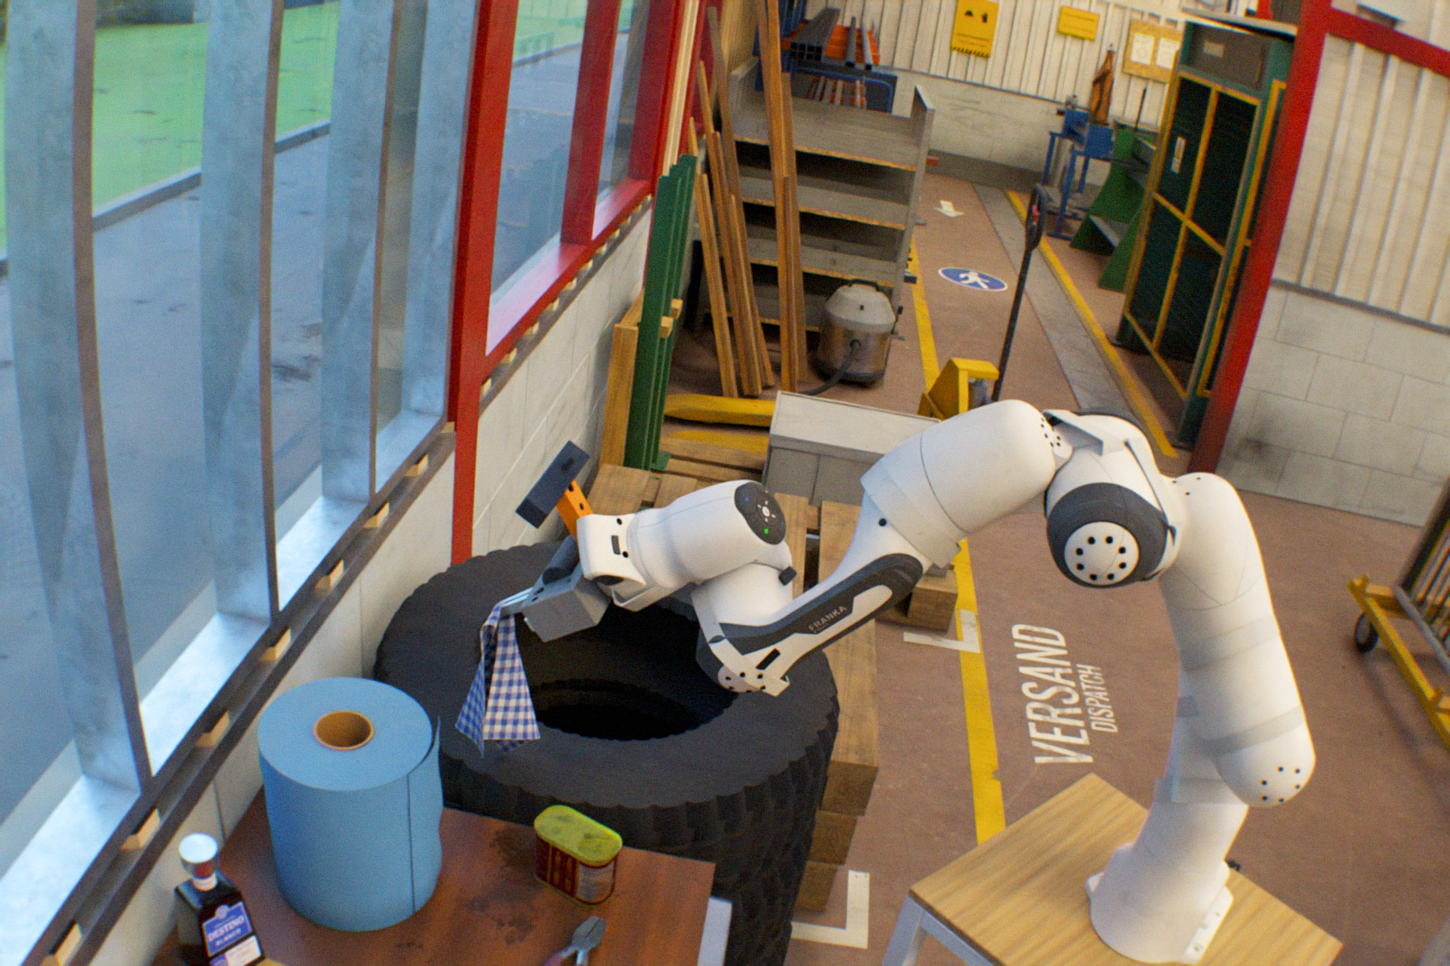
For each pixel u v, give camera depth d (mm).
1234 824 1173
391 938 1177
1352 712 3523
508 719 1342
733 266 5088
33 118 786
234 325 1233
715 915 1333
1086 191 11521
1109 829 1468
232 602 1397
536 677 1964
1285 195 4561
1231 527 1019
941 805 2918
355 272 1567
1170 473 5212
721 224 5029
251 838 1267
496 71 1890
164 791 1162
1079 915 1313
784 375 5055
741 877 1574
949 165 11596
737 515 1141
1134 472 1020
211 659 1315
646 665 2038
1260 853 2834
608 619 2059
